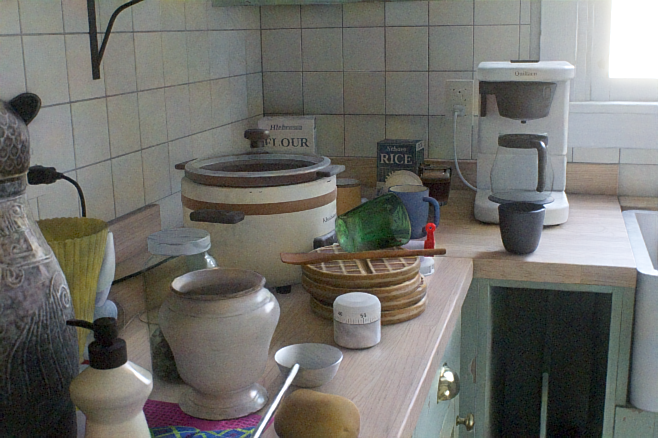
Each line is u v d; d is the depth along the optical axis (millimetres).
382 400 903
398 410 878
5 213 667
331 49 2081
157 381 963
